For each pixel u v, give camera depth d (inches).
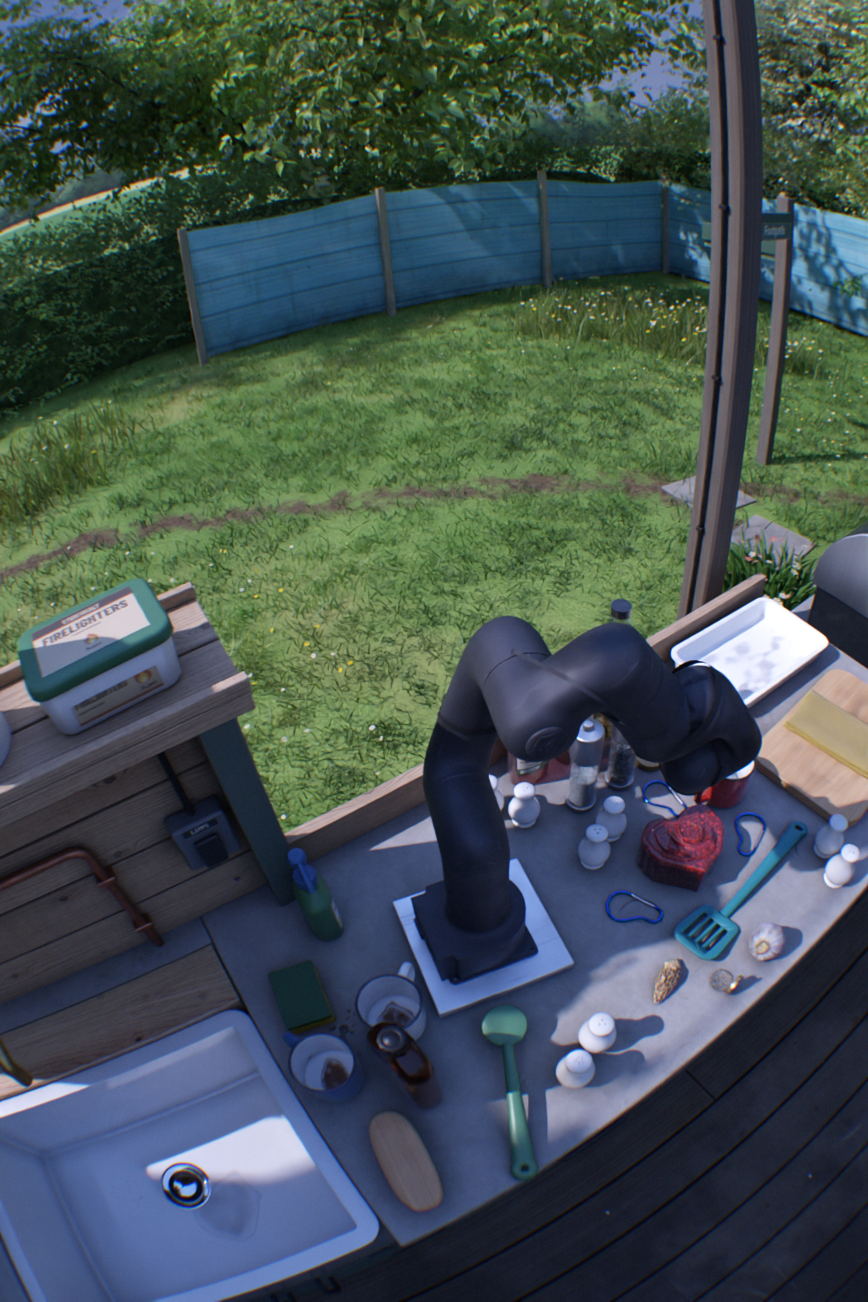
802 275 304.26
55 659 22.49
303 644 133.44
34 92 256.72
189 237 258.41
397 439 203.71
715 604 54.62
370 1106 30.04
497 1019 32.07
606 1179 50.24
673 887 38.91
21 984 33.74
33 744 23.15
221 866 38.20
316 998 33.99
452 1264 44.35
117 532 177.25
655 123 360.80
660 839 38.73
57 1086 29.97
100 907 34.46
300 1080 29.76
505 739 25.89
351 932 38.48
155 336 305.45
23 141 310.03
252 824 34.87
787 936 35.06
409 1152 26.49
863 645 54.81
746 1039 59.73
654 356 249.95
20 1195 25.35
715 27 29.36
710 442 49.63
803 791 42.04
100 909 34.53
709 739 27.63
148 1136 34.25
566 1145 27.57
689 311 282.50
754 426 201.09
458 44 311.33
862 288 275.80
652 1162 50.92
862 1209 40.86
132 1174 31.80
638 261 379.54
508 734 25.64
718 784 41.54
